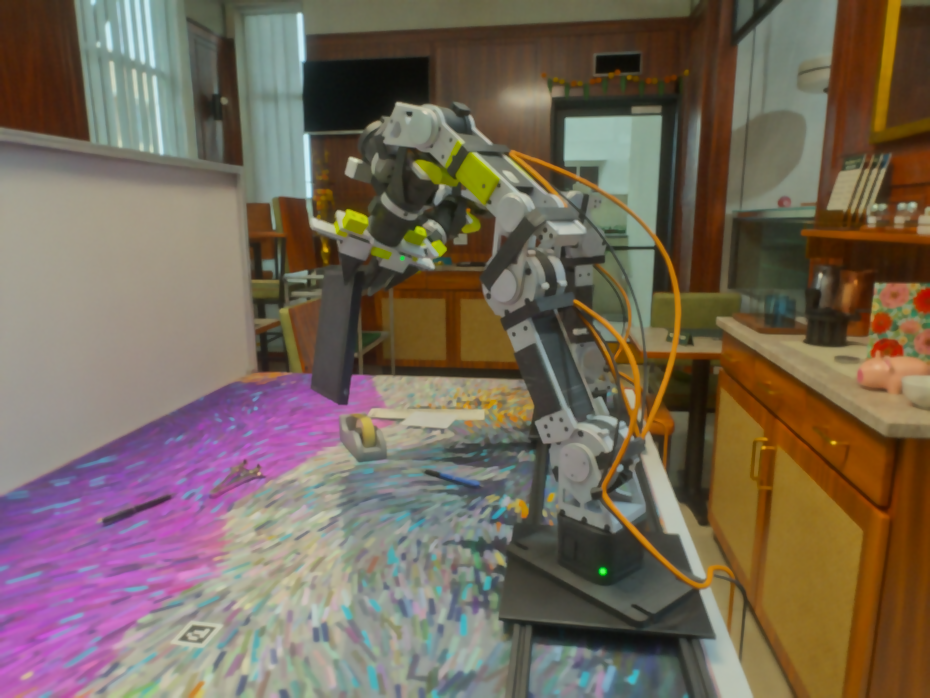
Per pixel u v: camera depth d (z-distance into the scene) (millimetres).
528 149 5243
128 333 1411
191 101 4916
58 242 1209
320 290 3834
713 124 4365
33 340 1158
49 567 867
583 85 5079
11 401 1115
